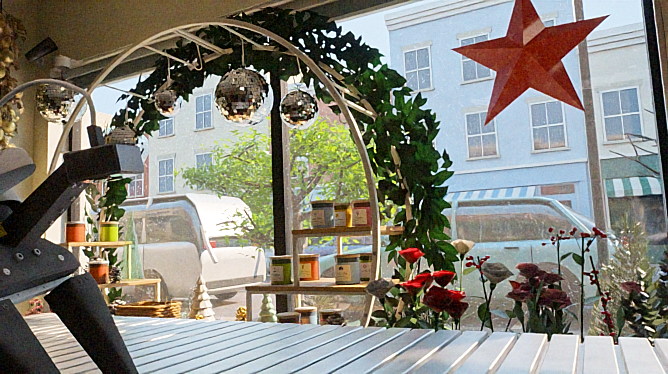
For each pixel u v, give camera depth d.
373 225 1.247
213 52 1.941
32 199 0.386
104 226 1.961
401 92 1.510
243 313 1.663
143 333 0.952
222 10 2.096
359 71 1.544
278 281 1.419
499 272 0.952
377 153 1.557
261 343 0.807
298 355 0.724
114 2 2.427
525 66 1.405
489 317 1.015
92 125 0.382
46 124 2.605
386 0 1.816
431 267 6.030
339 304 6.571
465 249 1.289
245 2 2.041
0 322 0.342
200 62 1.905
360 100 1.583
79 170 0.374
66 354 0.790
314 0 1.946
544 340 0.749
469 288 5.804
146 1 2.320
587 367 0.584
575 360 0.623
